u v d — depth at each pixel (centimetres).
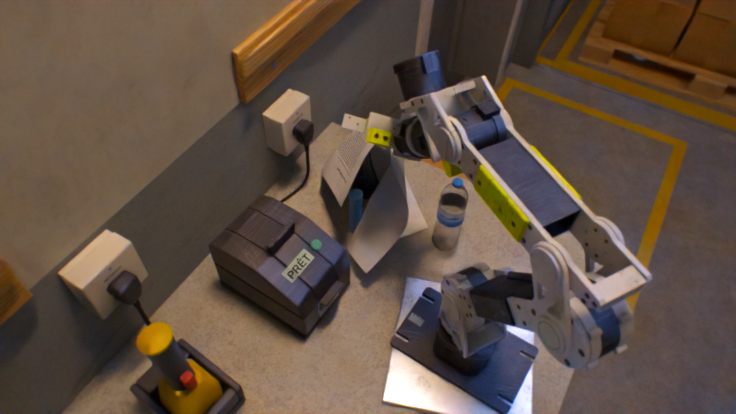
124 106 70.5
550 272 54.0
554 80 279.7
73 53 61.0
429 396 86.8
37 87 59.0
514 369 88.9
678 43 270.6
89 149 68.5
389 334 94.2
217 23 79.2
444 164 70.6
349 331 94.4
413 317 94.0
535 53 279.6
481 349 83.6
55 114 62.2
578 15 316.0
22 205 63.5
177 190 87.1
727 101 269.8
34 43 56.6
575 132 256.8
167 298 97.6
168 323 94.3
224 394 81.0
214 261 92.3
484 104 63.4
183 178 87.2
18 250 65.6
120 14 64.2
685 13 252.7
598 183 237.7
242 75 87.3
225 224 104.3
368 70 132.5
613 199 232.5
